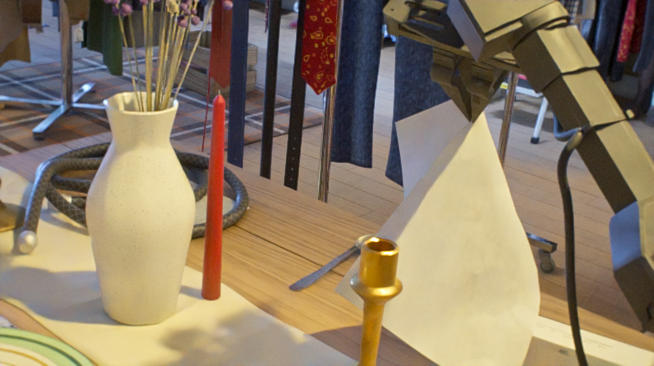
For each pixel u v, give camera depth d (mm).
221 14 1820
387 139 3912
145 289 927
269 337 952
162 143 901
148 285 926
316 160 3601
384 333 981
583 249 3024
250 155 3592
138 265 910
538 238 2827
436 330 869
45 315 954
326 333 972
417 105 2210
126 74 4496
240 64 1798
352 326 989
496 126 4216
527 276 915
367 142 2340
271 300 1028
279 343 943
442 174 826
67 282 1024
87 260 1077
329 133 2126
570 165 3797
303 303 1028
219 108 935
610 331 1024
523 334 893
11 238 1113
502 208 870
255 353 922
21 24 3392
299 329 975
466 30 629
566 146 584
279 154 3630
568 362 879
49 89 4166
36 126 3687
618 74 4721
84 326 941
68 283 1022
